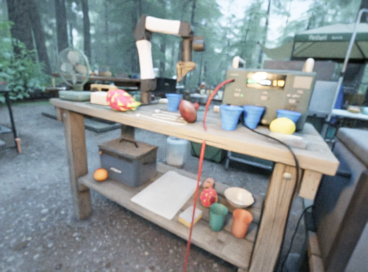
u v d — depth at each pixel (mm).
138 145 1134
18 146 1992
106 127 3064
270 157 491
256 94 709
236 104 755
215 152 2190
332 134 3843
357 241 483
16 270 853
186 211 841
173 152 1923
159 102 1151
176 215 856
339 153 663
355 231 480
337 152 686
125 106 758
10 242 987
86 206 1187
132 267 921
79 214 1153
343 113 1545
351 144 579
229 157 2027
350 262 503
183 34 866
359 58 5465
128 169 1019
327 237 594
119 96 743
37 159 1933
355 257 494
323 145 545
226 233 774
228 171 2044
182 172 1263
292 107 658
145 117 716
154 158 1074
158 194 993
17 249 950
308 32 3668
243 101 739
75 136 1025
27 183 1516
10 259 897
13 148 2107
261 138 562
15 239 1008
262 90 696
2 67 5030
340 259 512
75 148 1040
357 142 544
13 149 2108
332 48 5291
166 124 638
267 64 1678
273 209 538
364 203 458
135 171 1005
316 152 475
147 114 777
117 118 751
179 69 938
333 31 3658
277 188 520
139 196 941
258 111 651
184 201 955
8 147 2118
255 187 1764
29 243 994
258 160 1912
